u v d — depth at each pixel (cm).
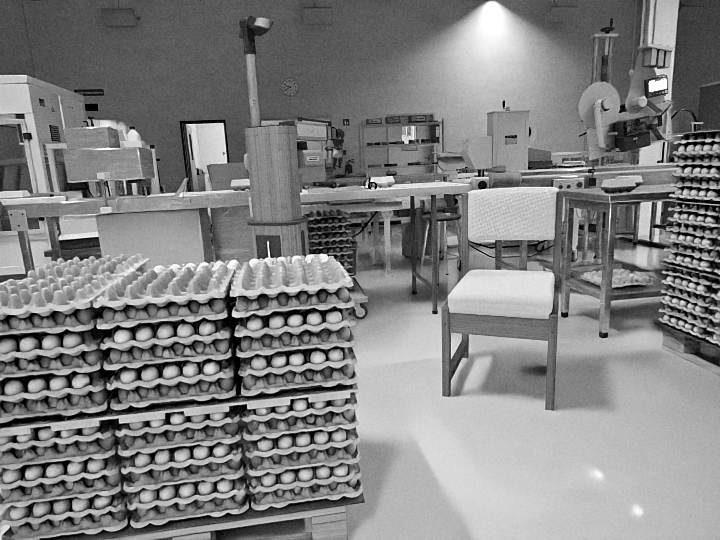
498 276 232.1
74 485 123.3
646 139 367.8
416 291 392.1
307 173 435.5
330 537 134.4
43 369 115.7
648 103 368.4
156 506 129.2
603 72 373.1
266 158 248.0
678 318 248.8
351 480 136.0
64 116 420.1
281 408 125.7
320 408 127.2
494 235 241.2
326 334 126.2
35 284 132.3
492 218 239.6
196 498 126.4
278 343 122.9
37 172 378.0
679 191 239.7
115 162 300.8
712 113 559.7
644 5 553.6
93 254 358.3
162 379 118.9
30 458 119.6
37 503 122.9
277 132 243.0
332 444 129.2
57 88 414.6
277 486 129.3
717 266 226.7
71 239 352.2
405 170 1240.7
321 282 119.9
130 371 118.9
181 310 117.7
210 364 120.9
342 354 126.6
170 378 119.8
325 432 130.4
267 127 244.0
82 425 118.0
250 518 129.5
